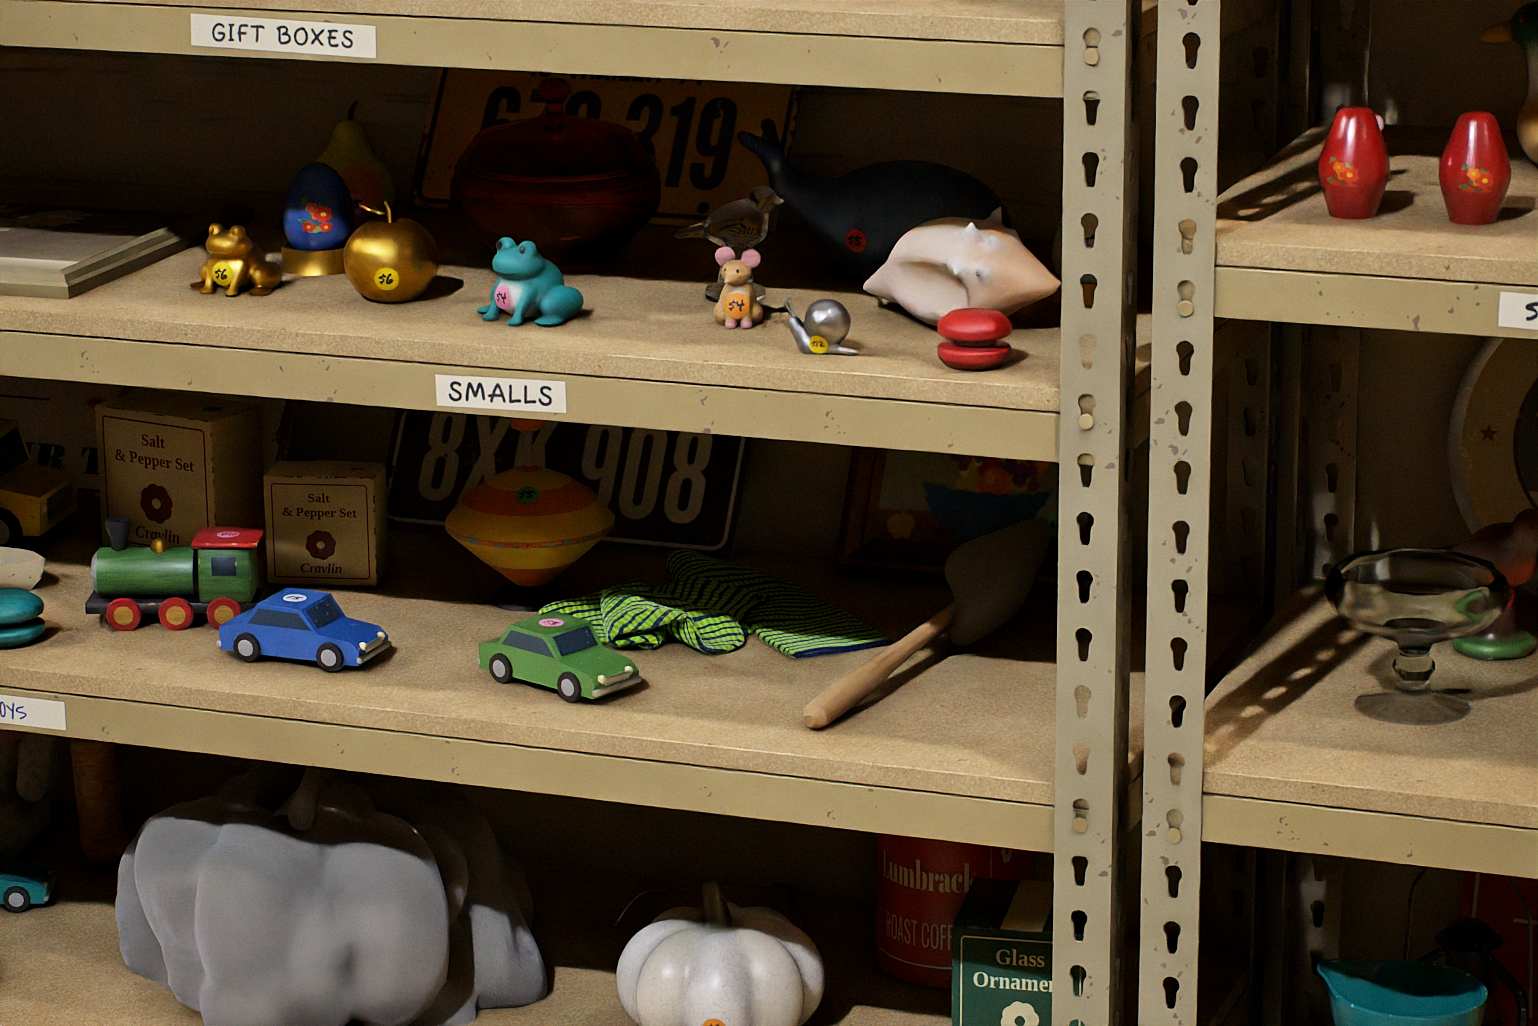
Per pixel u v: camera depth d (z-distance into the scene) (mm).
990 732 2578
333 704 2649
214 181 3145
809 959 2766
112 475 3010
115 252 2761
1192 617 2414
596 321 2606
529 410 2540
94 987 2891
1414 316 2320
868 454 2949
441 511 3067
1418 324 2321
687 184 2930
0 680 2739
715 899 2763
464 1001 2828
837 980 2896
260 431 3002
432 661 2738
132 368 2636
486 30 2482
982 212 2695
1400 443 2858
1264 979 3003
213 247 2690
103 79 3156
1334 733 2508
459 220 2955
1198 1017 2823
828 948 2959
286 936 2786
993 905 2742
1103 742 2456
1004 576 2747
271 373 2600
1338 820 2418
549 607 2825
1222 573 2931
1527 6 2561
